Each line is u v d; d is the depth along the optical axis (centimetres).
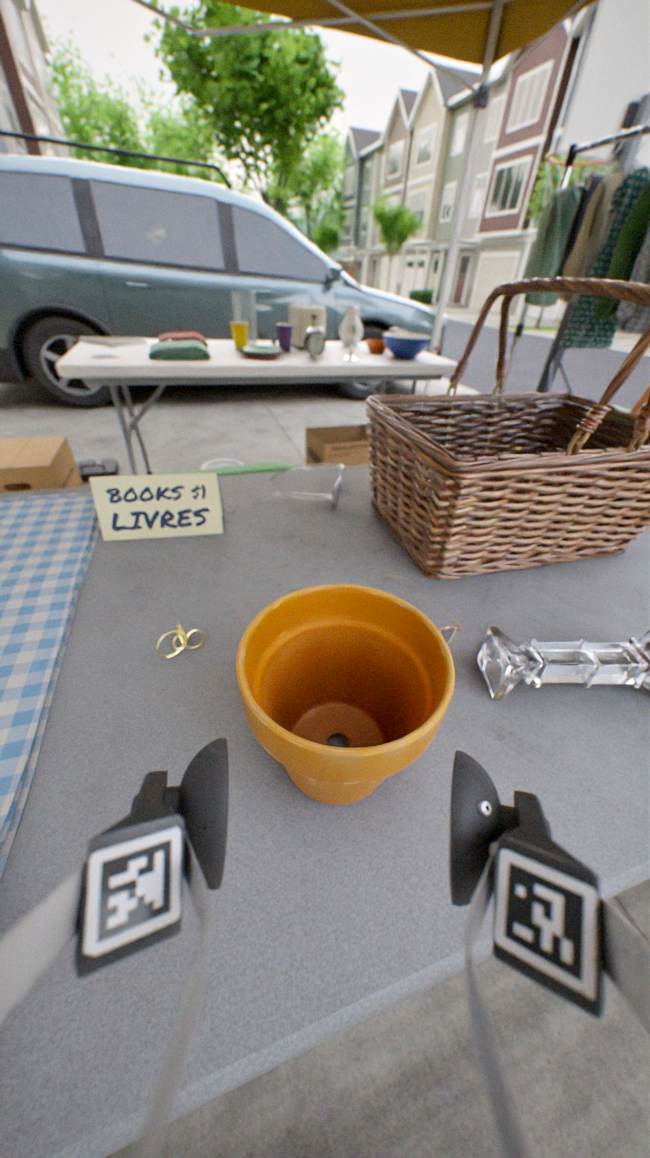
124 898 8.1
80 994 21.9
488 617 48.1
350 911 25.2
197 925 24.3
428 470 48.0
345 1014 21.8
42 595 46.1
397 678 31.4
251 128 620.5
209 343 211.4
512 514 47.6
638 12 188.7
